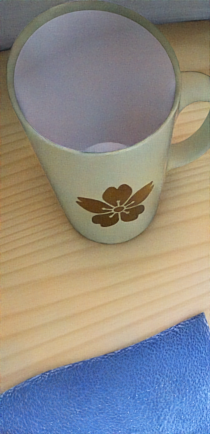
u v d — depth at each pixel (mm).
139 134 236
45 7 230
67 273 236
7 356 218
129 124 230
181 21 298
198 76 167
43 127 179
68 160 133
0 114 237
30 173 238
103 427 225
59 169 145
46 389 218
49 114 181
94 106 210
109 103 210
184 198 267
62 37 149
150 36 150
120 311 243
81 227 222
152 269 253
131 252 251
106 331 238
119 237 236
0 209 229
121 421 229
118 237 235
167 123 140
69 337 231
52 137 197
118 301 243
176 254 259
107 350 237
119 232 226
